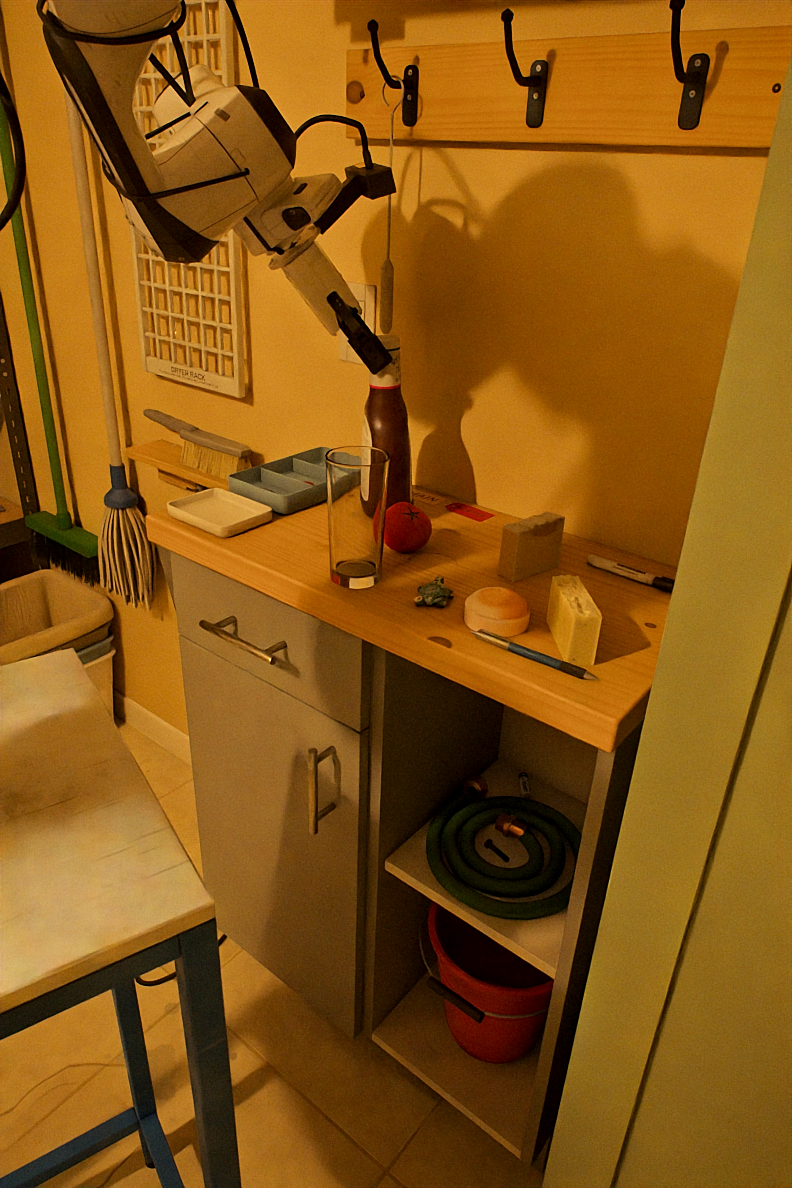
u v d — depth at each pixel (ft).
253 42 3.800
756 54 2.538
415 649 2.823
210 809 4.361
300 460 4.098
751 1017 2.187
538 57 2.952
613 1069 2.568
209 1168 2.220
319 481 4.046
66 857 1.896
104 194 4.854
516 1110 3.909
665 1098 2.503
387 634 2.887
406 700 3.396
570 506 3.590
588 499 3.522
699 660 1.891
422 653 2.808
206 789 4.312
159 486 5.549
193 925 1.795
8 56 4.975
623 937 2.345
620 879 2.276
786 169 1.452
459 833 3.869
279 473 4.087
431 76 3.234
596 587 3.160
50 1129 4.117
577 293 3.236
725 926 2.138
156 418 4.989
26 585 6.709
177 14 4.028
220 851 4.457
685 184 2.855
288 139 2.595
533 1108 3.567
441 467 3.966
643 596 3.108
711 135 2.692
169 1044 4.534
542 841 3.844
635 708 2.491
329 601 3.024
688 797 2.040
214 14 3.886
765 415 1.616
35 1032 4.565
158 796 6.278
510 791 4.143
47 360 5.895
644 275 3.050
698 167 2.811
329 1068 4.449
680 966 2.282
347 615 2.987
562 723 2.524
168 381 5.087
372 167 2.970
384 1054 4.530
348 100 3.509
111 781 2.130
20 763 2.179
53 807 2.038
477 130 3.192
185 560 3.684
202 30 3.965
